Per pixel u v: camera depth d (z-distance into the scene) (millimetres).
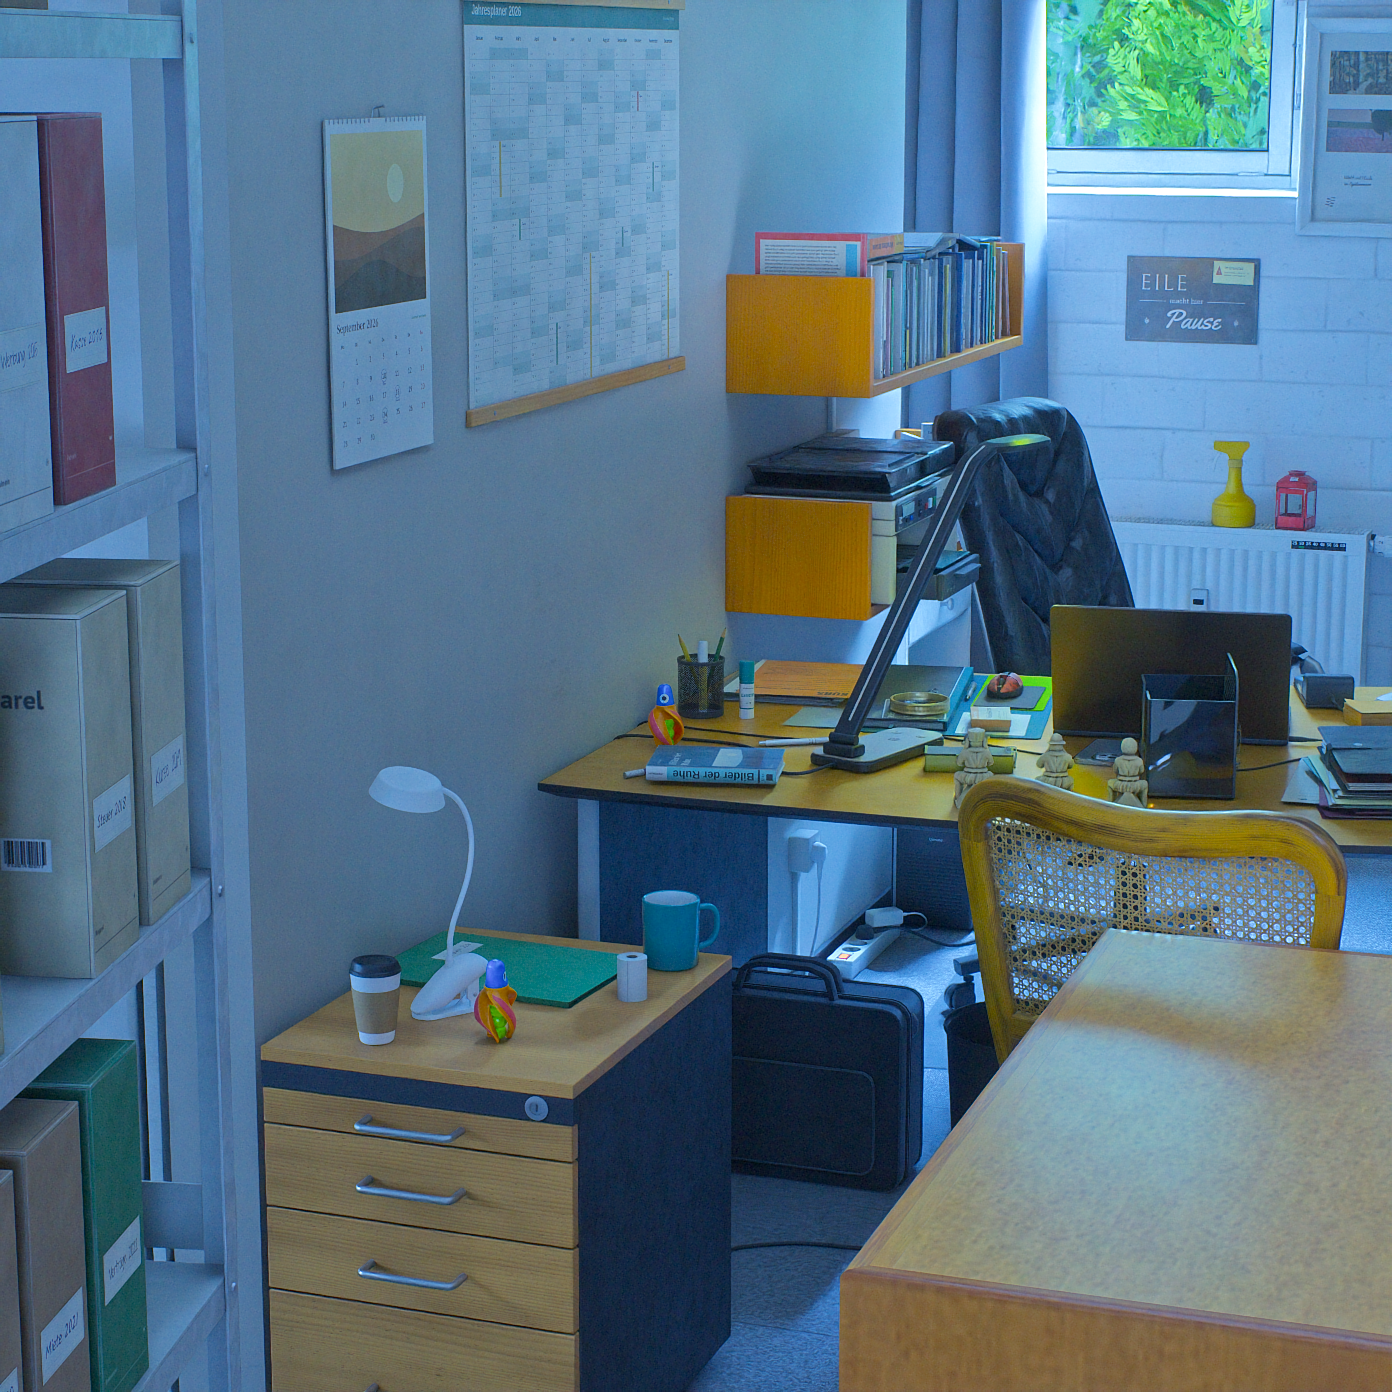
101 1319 2253
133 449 2424
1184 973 3698
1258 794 4558
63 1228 2156
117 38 2187
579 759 4781
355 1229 3833
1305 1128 3162
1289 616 4720
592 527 4832
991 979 4116
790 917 5959
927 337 5684
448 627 4340
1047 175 7383
